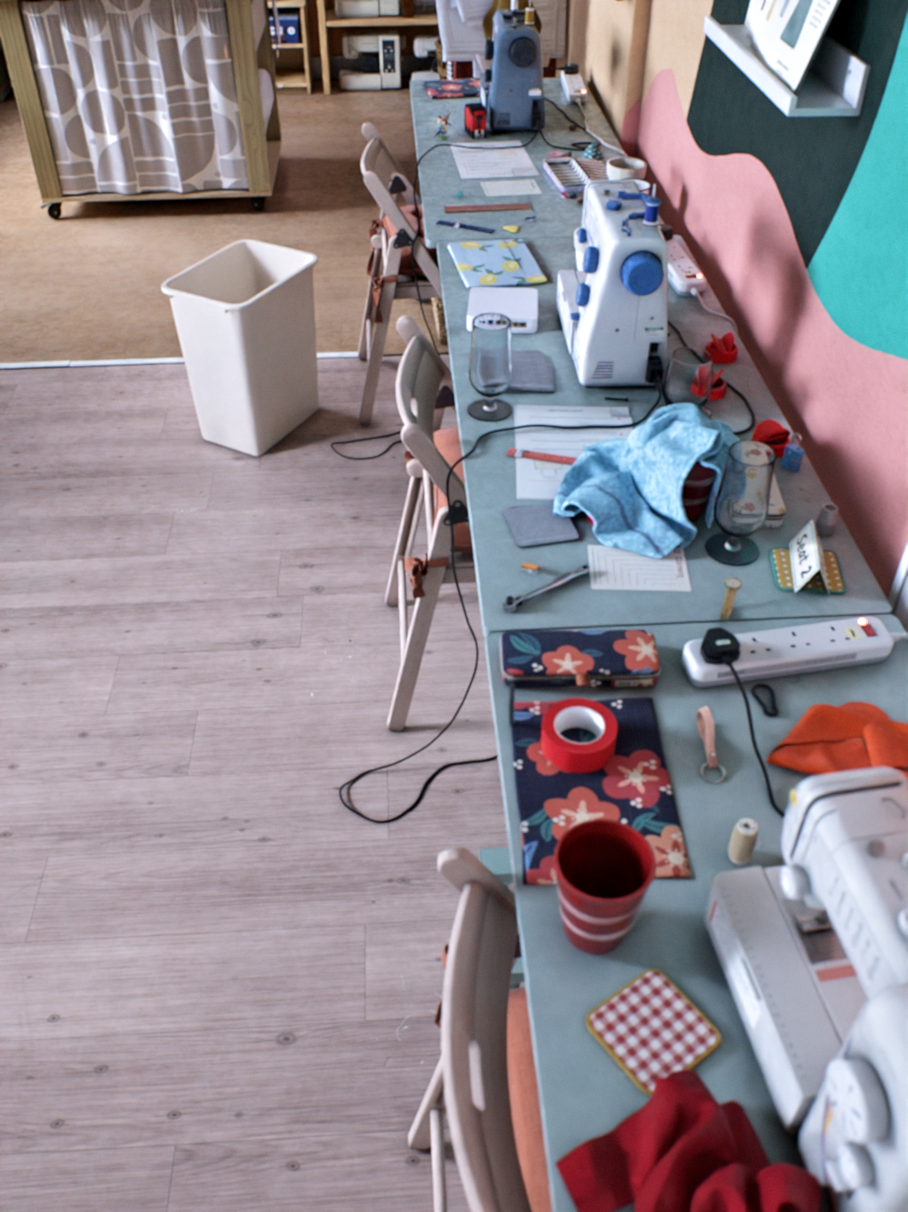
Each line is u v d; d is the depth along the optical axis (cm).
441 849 211.0
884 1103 76.6
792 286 197.7
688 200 264.4
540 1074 102.2
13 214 465.2
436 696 242.8
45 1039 180.9
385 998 186.9
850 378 174.1
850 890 86.8
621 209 193.3
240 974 190.4
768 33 182.9
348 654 253.3
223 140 442.0
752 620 152.4
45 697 242.4
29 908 200.5
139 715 238.2
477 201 274.8
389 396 344.6
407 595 269.6
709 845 122.5
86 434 327.4
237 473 311.1
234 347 292.8
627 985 108.7
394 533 289.2
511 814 125.9
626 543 162.7
